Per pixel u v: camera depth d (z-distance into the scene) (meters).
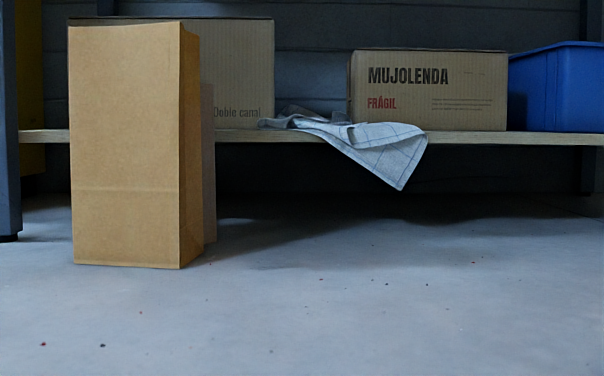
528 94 1.163
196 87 0.794
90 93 0.728
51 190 1.531
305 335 0.510
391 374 0.429
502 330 0.521
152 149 0.722
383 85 1.070
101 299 0.606
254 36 1.023
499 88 1.072
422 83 1.070
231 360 0.454
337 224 1.079
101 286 0.655
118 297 0.614
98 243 0.746
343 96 1.538
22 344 0.475
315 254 0.831
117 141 0.729
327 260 0.794
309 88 1.531
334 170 1.559
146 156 0.725
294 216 1.169
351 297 0.625
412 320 0.550
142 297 0.616
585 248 0.870
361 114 1.076
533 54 1.135
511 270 0.739
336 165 1.558
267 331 0.520
